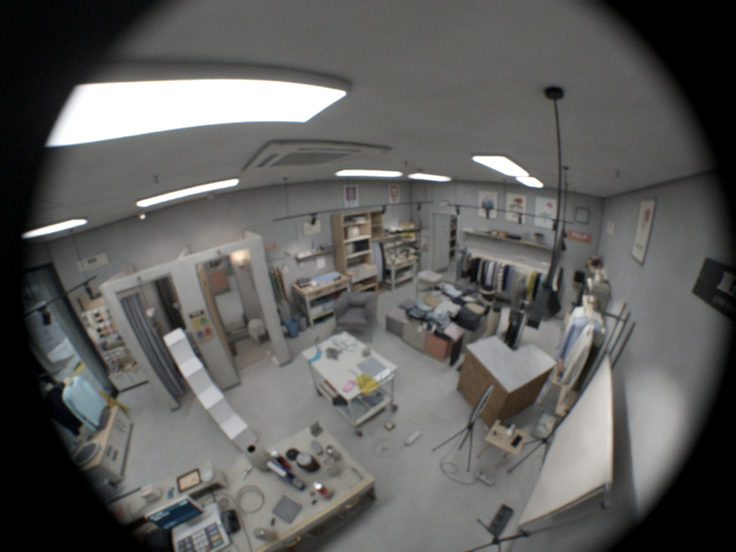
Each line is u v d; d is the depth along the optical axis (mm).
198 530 513
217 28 158
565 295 3989
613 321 1495
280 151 1156
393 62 379
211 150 822
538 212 4049
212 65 239
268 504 843
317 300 5118
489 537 934
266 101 452
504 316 4651
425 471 1772
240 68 282
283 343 3407
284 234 4326
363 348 2745
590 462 480
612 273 1904
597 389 828
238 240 3668
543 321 4230
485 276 5085
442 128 978
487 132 937
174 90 233
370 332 4456
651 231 897
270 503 853
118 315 1452
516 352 2351
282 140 1021
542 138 809
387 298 5844
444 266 7355
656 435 367
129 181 694
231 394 2695
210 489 810
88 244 1537
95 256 1653
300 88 424
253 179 2439
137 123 267
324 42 276
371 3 178
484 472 1618
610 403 604
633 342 918
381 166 2784
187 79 220
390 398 2620
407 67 402
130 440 1331
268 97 431
